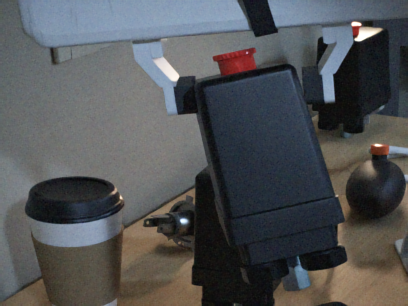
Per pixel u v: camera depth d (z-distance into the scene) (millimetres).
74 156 825
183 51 944
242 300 678
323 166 481
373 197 844
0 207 756
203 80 480
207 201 659
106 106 852
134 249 829
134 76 881
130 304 735
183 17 469
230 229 480
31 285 769
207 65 986
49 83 781
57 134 801
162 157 943
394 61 1299
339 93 1055
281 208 480
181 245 829
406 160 1021
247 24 469
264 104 477
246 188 480
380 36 1070
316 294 742
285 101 477
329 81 487
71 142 819
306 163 480
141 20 470
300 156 480
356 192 852
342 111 1059
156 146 931
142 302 737
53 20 473
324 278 767
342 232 850
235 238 480
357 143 1077
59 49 776
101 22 472
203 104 476
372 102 1072
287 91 477
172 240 844
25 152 770
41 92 775
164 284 765
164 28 472
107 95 851
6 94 740
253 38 1059
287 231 481
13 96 747
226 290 680
